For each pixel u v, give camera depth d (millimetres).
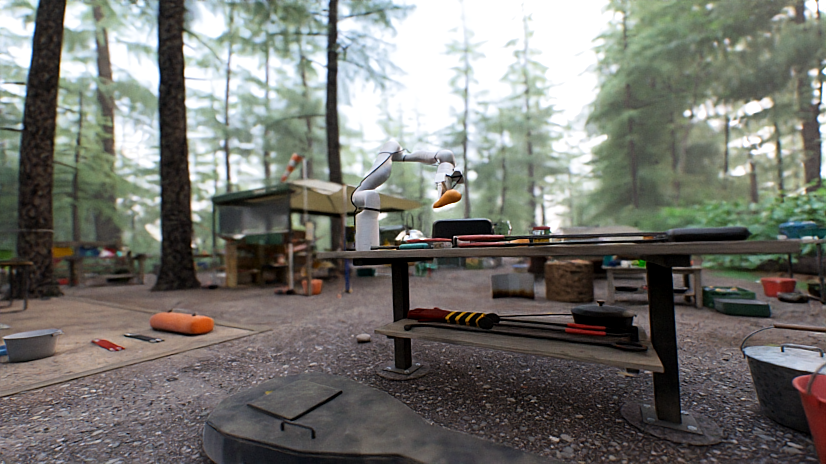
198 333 2205
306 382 1088
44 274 4622
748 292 2627
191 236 5594
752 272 6094
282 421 813
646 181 17696
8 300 4390
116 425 1046
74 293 5093
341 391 1017
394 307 1483
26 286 3427
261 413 904
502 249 936
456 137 26064
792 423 937
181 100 5482
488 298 3606
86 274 6320
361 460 708
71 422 1075
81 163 10118
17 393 1316
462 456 695
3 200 9056
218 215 5530
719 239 714
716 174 20570
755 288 3927
